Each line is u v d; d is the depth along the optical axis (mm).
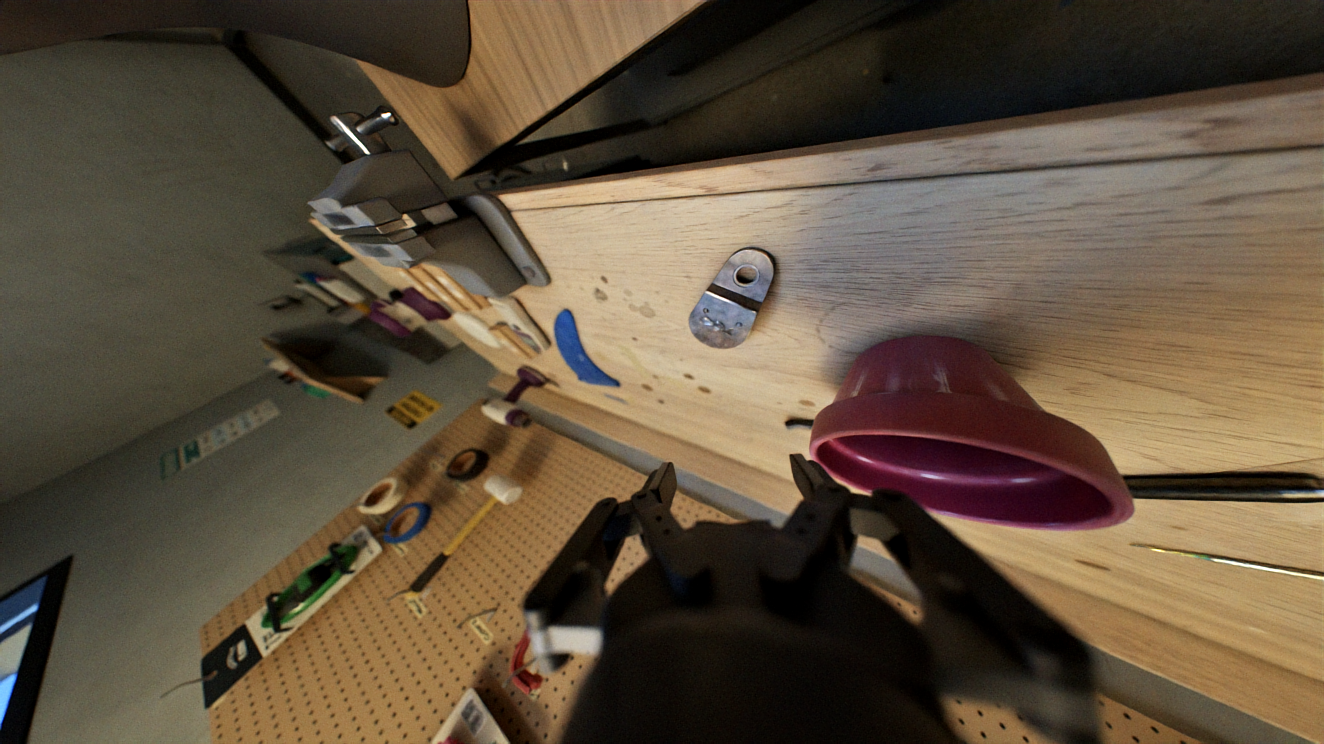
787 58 535
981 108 550
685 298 281
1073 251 132
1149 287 131
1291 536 204
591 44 212
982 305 168
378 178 228
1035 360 181
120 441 1313
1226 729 353
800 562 66
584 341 494
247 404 1395
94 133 1090
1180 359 148
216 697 501
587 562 88
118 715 557
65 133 1050
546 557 616
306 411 1256
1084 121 104
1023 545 401
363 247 269
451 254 287
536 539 649
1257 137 92
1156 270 125
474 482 794
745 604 65
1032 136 111
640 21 190
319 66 1202
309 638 580
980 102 545
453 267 303
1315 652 307
